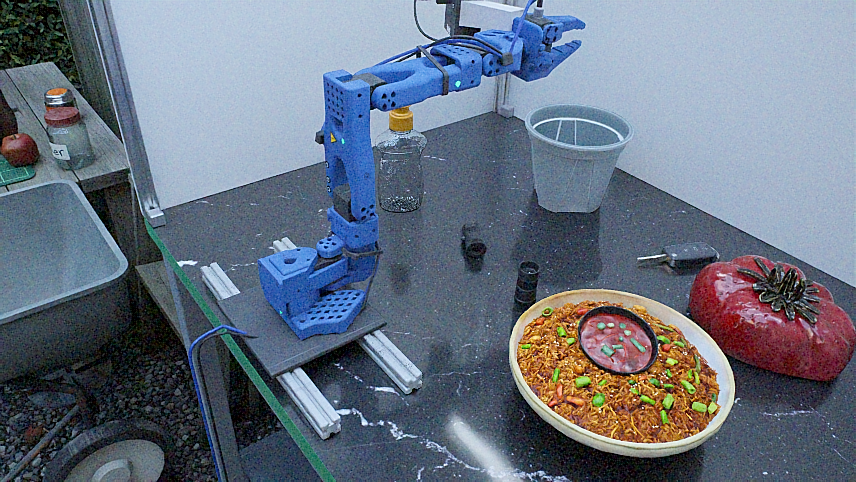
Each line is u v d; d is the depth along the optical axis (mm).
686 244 865
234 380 1710
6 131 1565
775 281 719
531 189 1003
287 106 969
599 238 899
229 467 1196
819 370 678
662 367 611
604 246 883
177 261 829
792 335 670
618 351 621
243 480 1237
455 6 742
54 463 1230
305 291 677
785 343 673
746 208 908
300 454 1244
